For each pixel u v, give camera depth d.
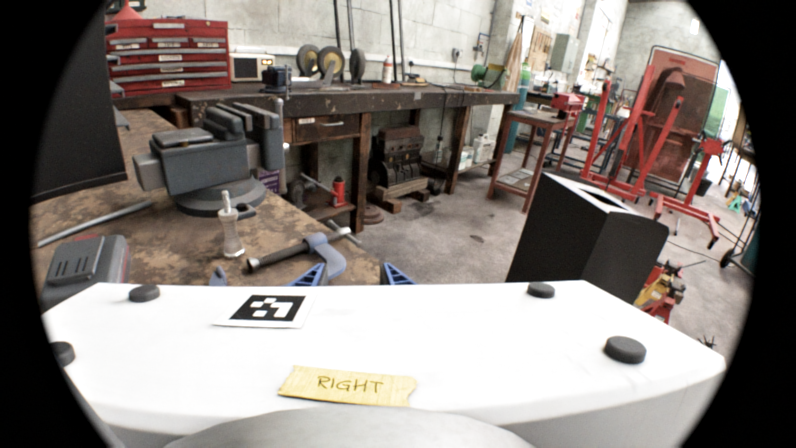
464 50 3.374
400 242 2.182
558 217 1.253
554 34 5.049
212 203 0.478
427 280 1.840
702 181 4.029
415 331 0.052
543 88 5.137
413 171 2.733
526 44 4.405
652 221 1.079
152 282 0.337
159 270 0.356
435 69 3.143
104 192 0.512
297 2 1.887
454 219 2.586
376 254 2.022
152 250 0.388
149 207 0.484
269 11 1.789
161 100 1.204
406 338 0.050
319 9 2.014
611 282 1.195
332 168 2.657
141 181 0.415
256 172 1.895
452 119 3.726
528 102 5.262
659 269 1.896
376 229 2.308
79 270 0.255
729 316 1.732
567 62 5.327
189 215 0.476
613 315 0.058
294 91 1.500
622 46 9.346
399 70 2.784
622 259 1.142
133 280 0.335
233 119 0.452
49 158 0.443
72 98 0.441
